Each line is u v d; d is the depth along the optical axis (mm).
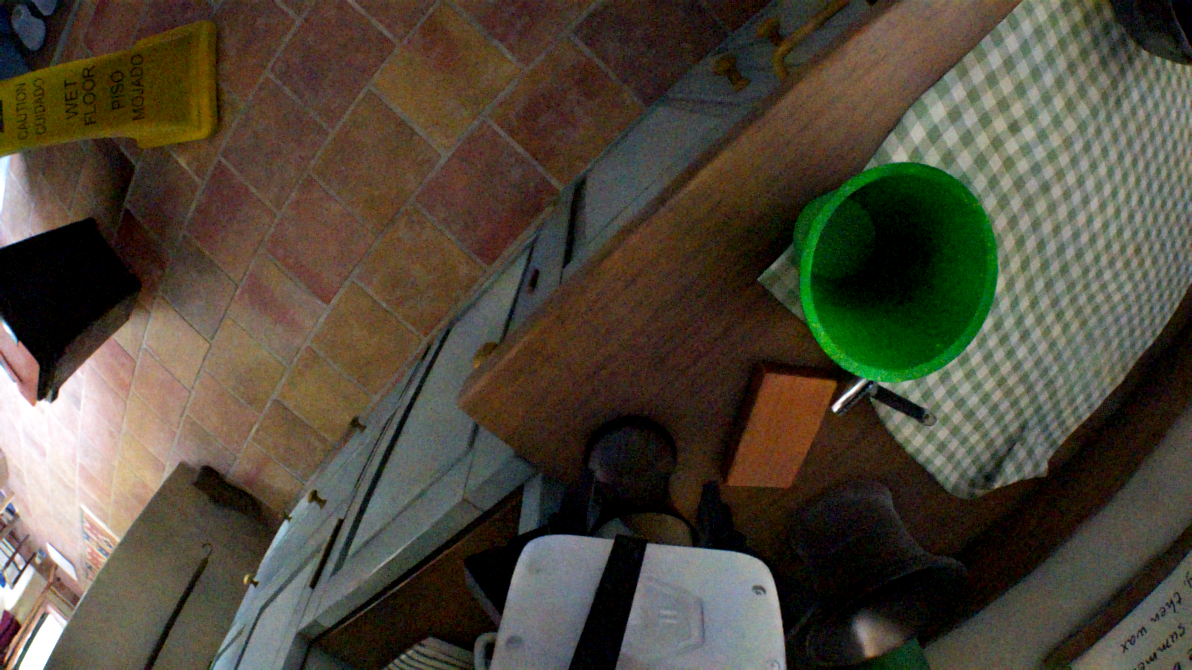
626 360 299
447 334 1073
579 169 1095
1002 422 348
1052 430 363
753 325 294
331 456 1419
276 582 776
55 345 727
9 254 652
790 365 303
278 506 1518
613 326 289
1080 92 227
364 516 559
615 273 275
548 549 181
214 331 1204
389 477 589
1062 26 208
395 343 1257
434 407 651
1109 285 296
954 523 405
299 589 592
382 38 927
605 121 1051
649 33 969
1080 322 310
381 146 1036
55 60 730
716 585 168
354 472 819
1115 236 277
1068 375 333
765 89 413
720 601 160
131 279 1073
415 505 420
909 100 237
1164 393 320
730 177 255
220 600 1214
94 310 899
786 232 269
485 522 356
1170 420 300
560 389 306
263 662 495
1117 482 324
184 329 1193
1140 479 320
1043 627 321
